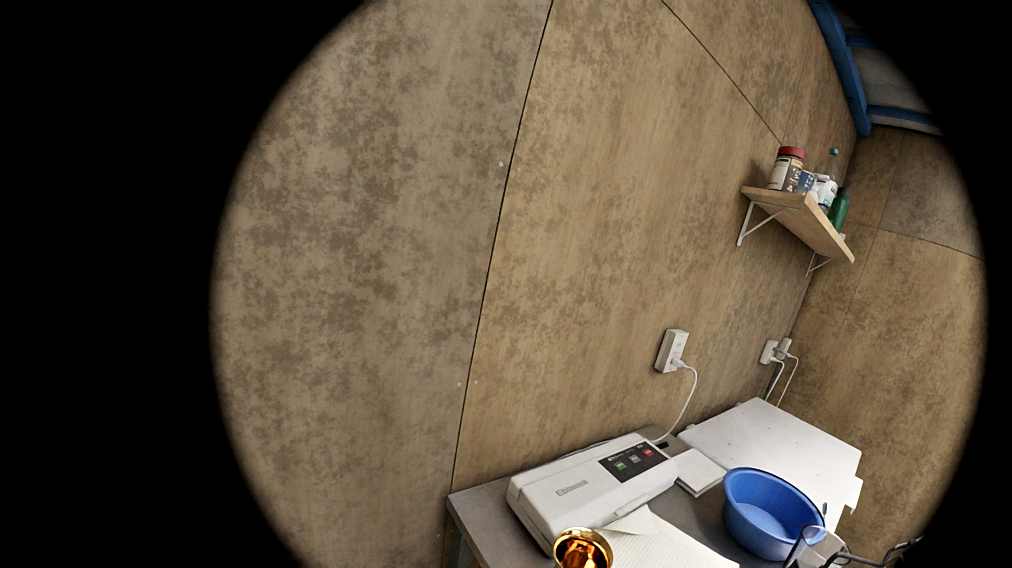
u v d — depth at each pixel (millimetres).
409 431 521
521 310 590
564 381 733
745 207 1018
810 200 864
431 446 559
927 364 1460
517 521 600
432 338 497
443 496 613
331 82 307
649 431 1038
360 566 531
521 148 486
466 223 472
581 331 713
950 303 1390
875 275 1638
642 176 674
